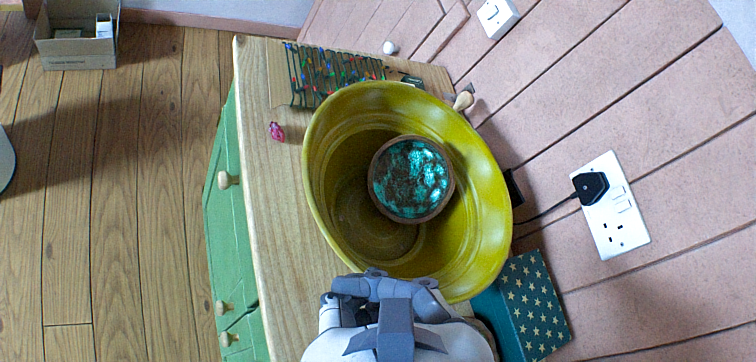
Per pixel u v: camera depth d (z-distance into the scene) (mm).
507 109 739
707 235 435
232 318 754
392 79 742
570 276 623
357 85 529
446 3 856
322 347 168
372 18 1138
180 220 1163
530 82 694
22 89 1024
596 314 578
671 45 468
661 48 481
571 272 622
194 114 1341
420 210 612
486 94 786
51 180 986
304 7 1598
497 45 754
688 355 444
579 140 610
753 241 382
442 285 510
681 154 470
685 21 446
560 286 640
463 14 811
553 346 563
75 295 904
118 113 1190
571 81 617
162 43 1390
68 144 1057
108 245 1013
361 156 613
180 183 1212
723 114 415
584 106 599
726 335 402
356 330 175
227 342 686
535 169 688
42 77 1079
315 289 510
